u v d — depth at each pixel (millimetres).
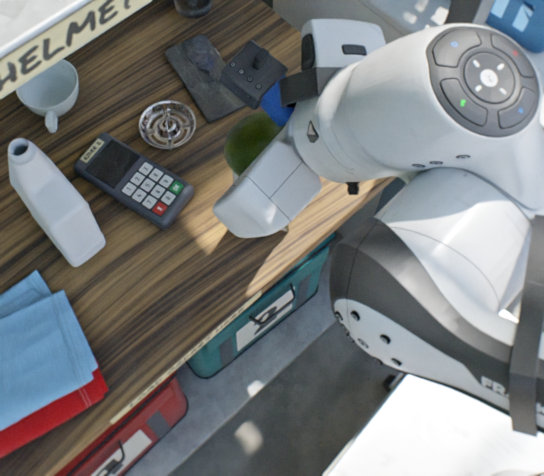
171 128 1006
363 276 410
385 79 421
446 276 397
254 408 1561
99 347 860
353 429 1529
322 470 1489
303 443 1519
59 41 317
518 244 417
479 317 381
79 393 816
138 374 841
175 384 1247
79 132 1027
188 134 1014
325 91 501
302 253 915
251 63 590
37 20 306
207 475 1495
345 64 533
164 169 960
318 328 1539
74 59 1099
